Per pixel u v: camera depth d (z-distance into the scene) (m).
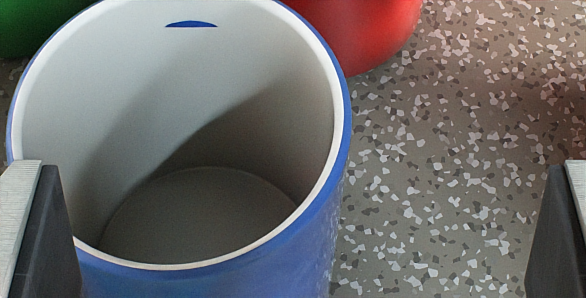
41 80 0.239
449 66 0.349
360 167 0.331
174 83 0.282
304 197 0.304
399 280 0.311
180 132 0.304
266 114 0.286
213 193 0.319
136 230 0.313
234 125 0.299
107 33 0.252
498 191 0.326
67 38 0.242
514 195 0.325
